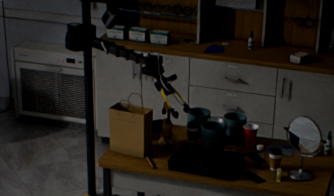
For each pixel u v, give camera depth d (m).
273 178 4.034
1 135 6.208
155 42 5.694
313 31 5.692
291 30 5.730
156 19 5.960
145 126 4.112
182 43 5.738
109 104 5.913
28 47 6.183
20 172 5.671
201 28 5.736
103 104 5.927
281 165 4.168
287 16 5.635
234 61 5.506
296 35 5.736
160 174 4.056
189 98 5.725
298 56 5.432
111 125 4.174
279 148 4.348
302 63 5.447
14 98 6.361
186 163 4.140
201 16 5.686
